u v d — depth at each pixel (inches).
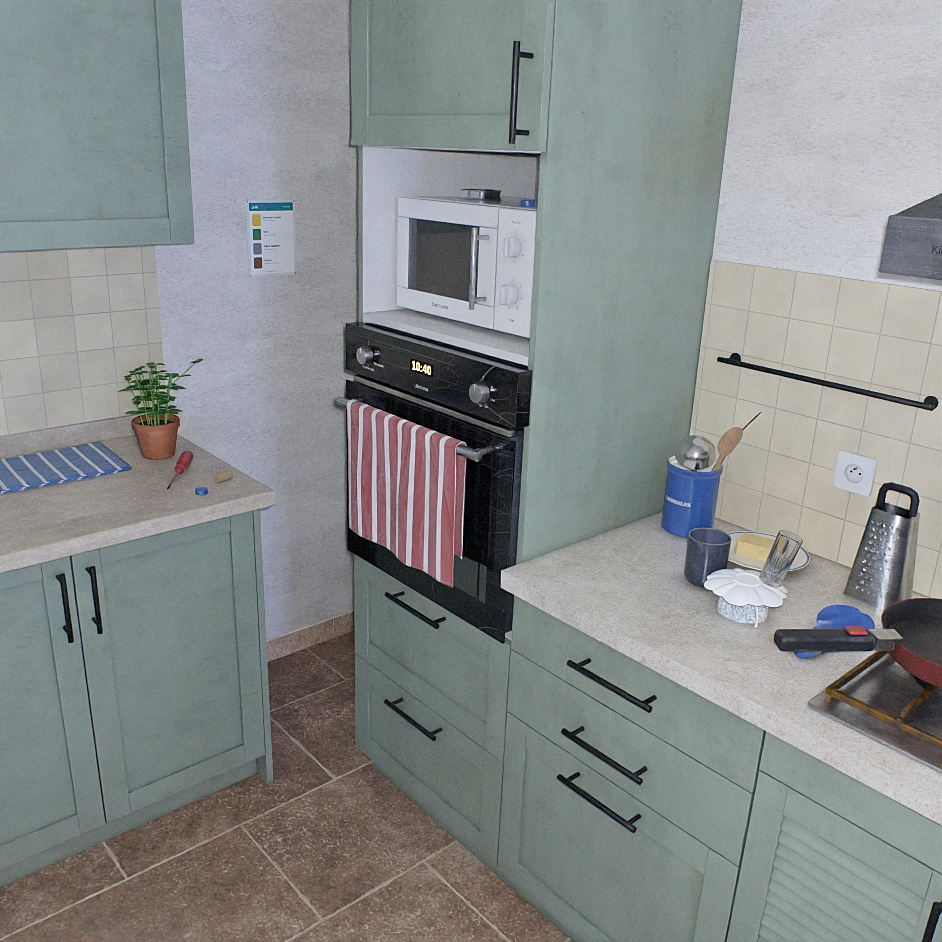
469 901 84.60
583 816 72.96
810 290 72.54
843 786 53.55
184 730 90.22
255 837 91.39
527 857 79.95
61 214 77.80
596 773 70.27
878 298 68.46
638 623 64.43
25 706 78.24
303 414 116.02
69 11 73.68
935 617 61.61
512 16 61.96
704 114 72.98
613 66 64.56
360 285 83.08
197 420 106.26
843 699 54.42
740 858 60.90
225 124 98.48
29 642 76.90
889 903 52.87
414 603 85.20
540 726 74.41
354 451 81.61
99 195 79.47
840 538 74.80
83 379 95.64
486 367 69.59
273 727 109.00
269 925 80.97
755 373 77.89
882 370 69.33
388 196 81.94
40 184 75.99
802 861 57.22
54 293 91.21
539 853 78.47
